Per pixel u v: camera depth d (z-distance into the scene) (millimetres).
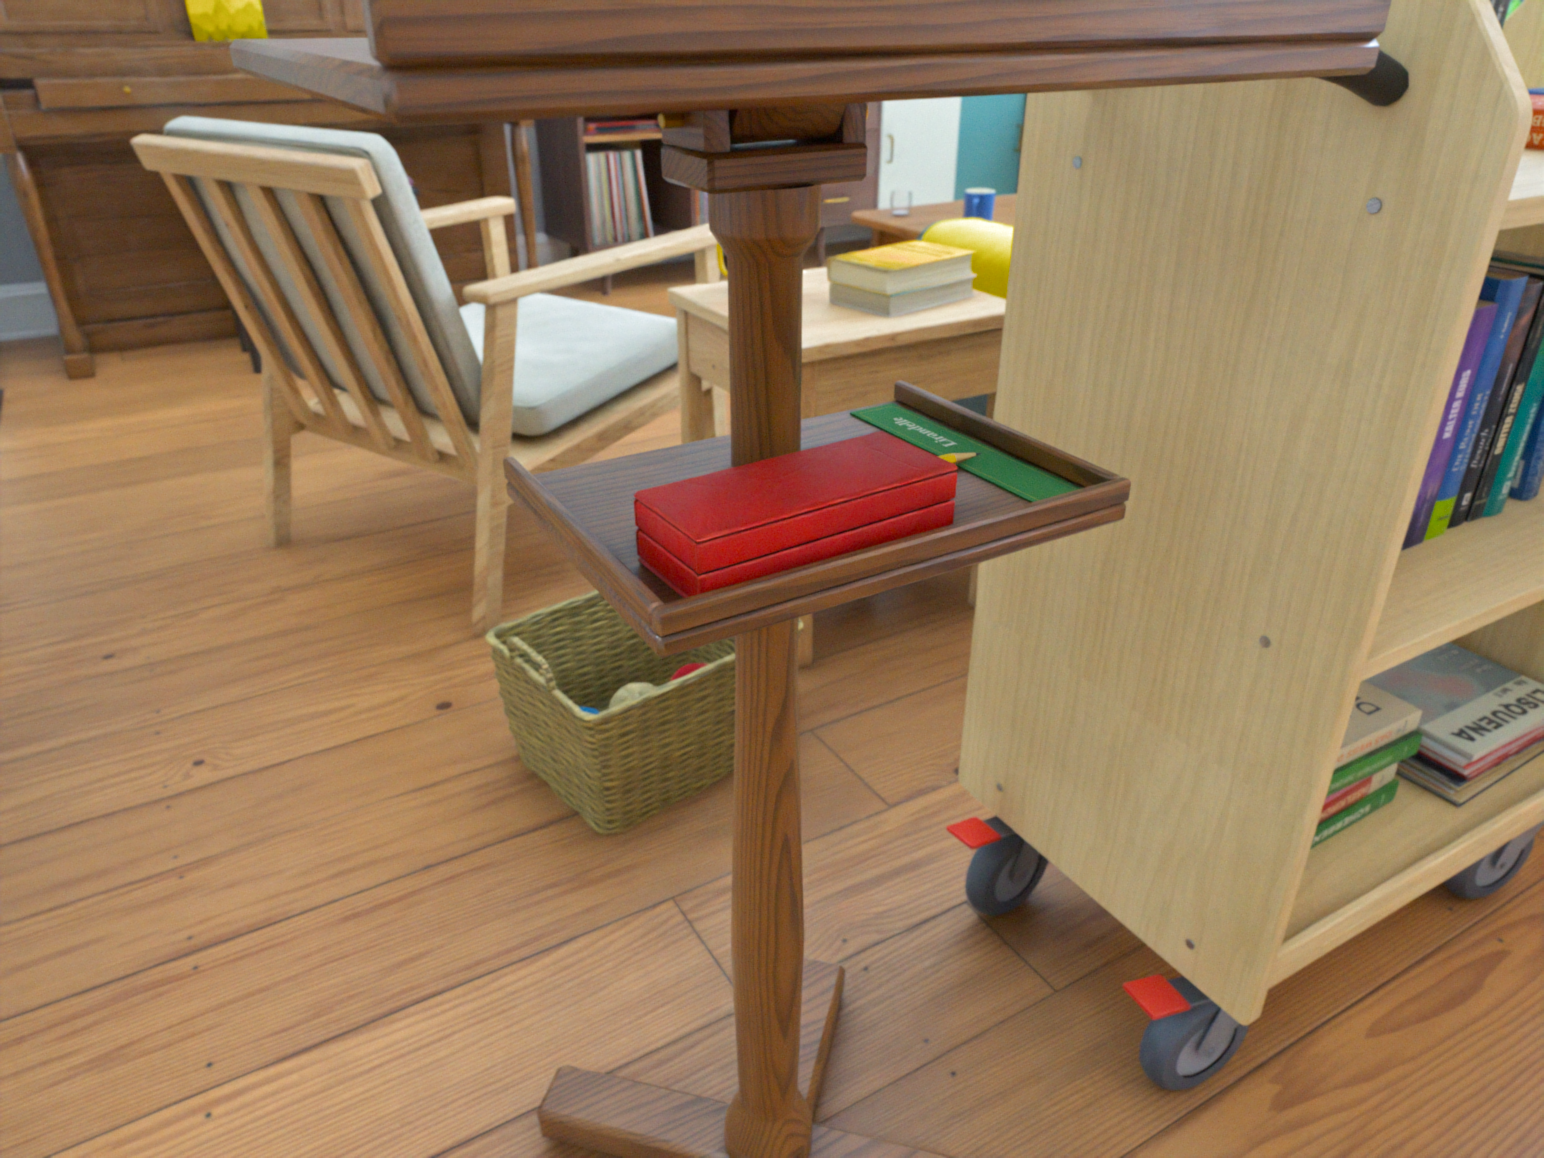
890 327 1597
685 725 1416
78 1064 1118
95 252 3319
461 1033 1148
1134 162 840
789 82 380
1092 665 1017
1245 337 792
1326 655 797
